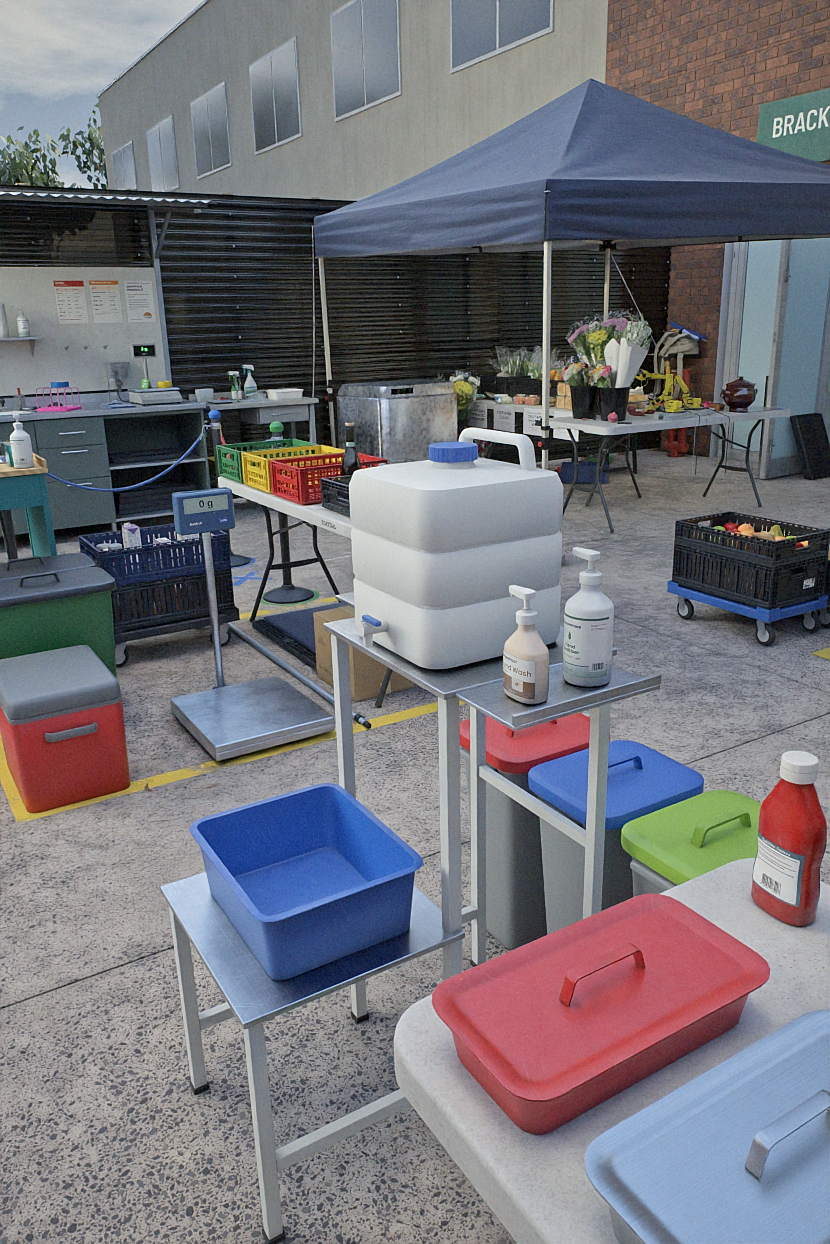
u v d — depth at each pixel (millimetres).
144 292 7018
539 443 5414
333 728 3383
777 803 1091
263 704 3492
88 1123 1769
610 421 6352
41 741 2847
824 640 4257
